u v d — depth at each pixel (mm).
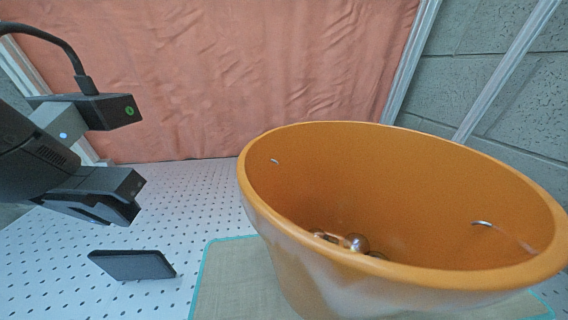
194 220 450
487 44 454
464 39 501
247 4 485
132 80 551
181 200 516
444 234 205
